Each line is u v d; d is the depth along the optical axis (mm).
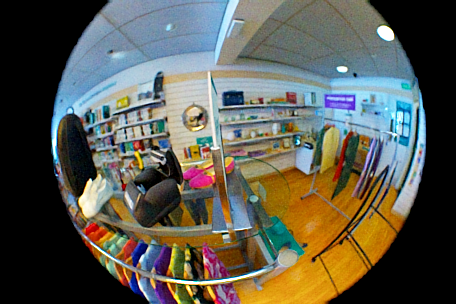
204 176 471
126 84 1347
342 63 1383
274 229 871
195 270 220
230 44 1118
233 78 1925
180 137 1903
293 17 647
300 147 2342
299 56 1638
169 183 295
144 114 1463
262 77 2051
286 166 2745
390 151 1014
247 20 664
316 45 1103
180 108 1795
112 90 1236
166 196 280
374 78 1167
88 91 862
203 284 103
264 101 2187
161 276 84
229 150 2215
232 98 1759
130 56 967
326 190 1777
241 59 1888
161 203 259
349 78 1984
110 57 643
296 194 1908
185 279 105
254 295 320
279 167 2680
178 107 1781
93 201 136
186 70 1679
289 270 584
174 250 274
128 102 1394
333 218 1105
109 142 1267
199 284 100
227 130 2117
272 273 182
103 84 1080
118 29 314
